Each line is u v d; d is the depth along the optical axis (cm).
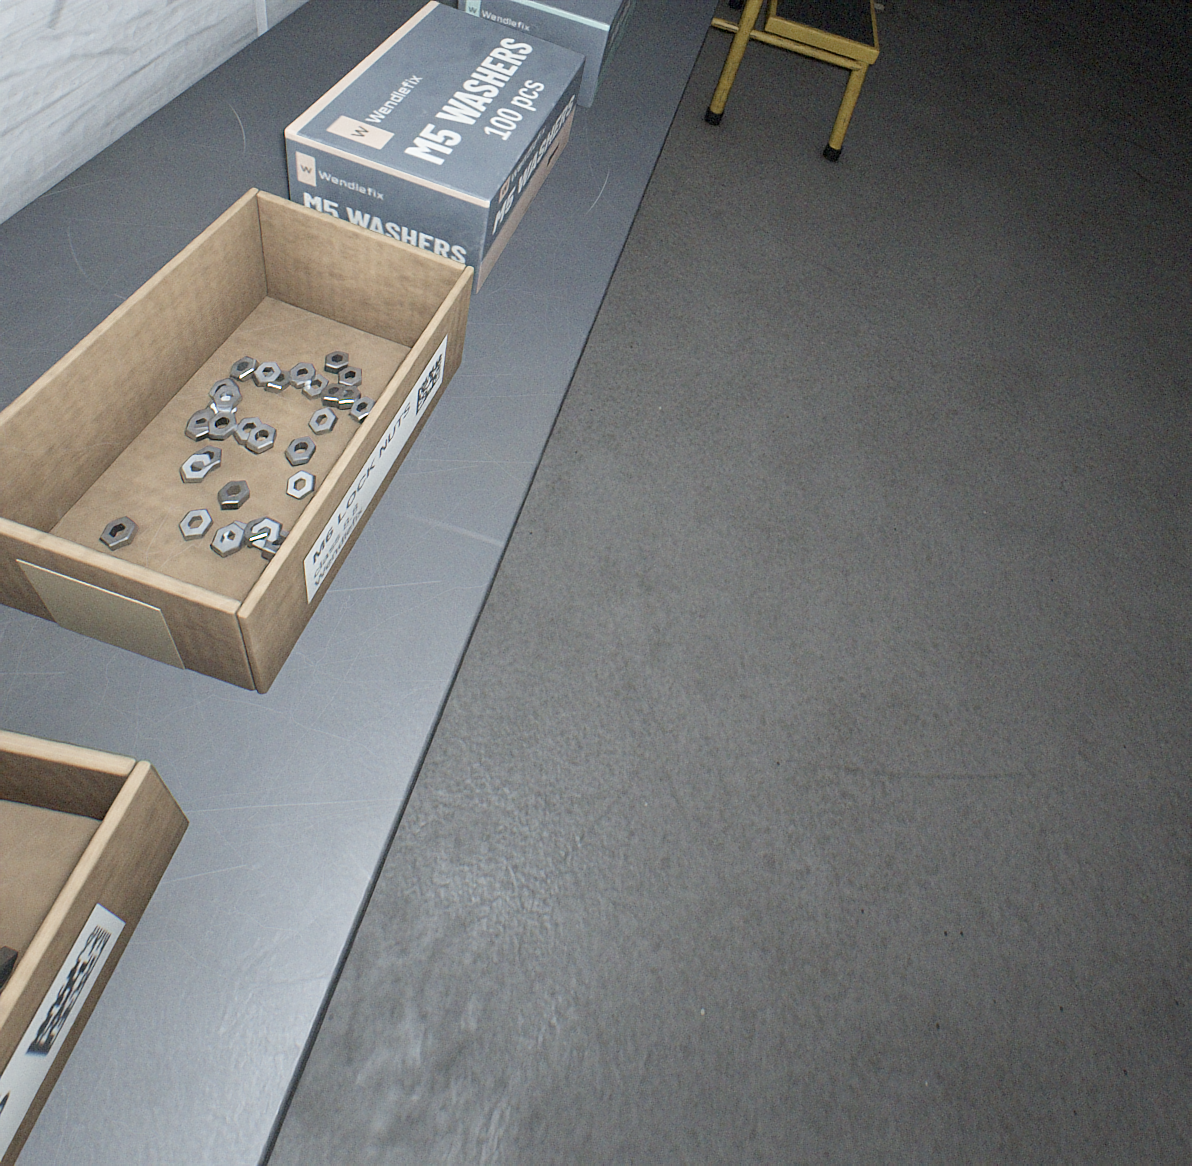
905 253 120.5
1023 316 117.5
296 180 40.2
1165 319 127.3
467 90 44.5
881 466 90.2
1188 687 80.9
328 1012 48.5
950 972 58.5
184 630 25.1
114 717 26.3
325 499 26.4
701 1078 50.9
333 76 53.4
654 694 66.4
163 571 29.5
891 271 116.4
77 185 41.2
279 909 24.2
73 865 23.4
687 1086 50.5
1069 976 60.4
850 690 71.2
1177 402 113.2
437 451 36.2
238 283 36.2
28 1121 19.6
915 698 72.3
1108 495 96.7
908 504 87.5
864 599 77.9
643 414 86.2
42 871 23.1
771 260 110.6
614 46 62.5
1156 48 222.3
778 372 96.0
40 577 24.7
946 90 165.2
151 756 25.9
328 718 27.9
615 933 54.8
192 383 34.9
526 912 54.3
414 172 38.6
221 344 36.7
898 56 170.6
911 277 116.7
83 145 42.1
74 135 41.3
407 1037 48.6
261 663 26.1
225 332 36.7
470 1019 49.9
